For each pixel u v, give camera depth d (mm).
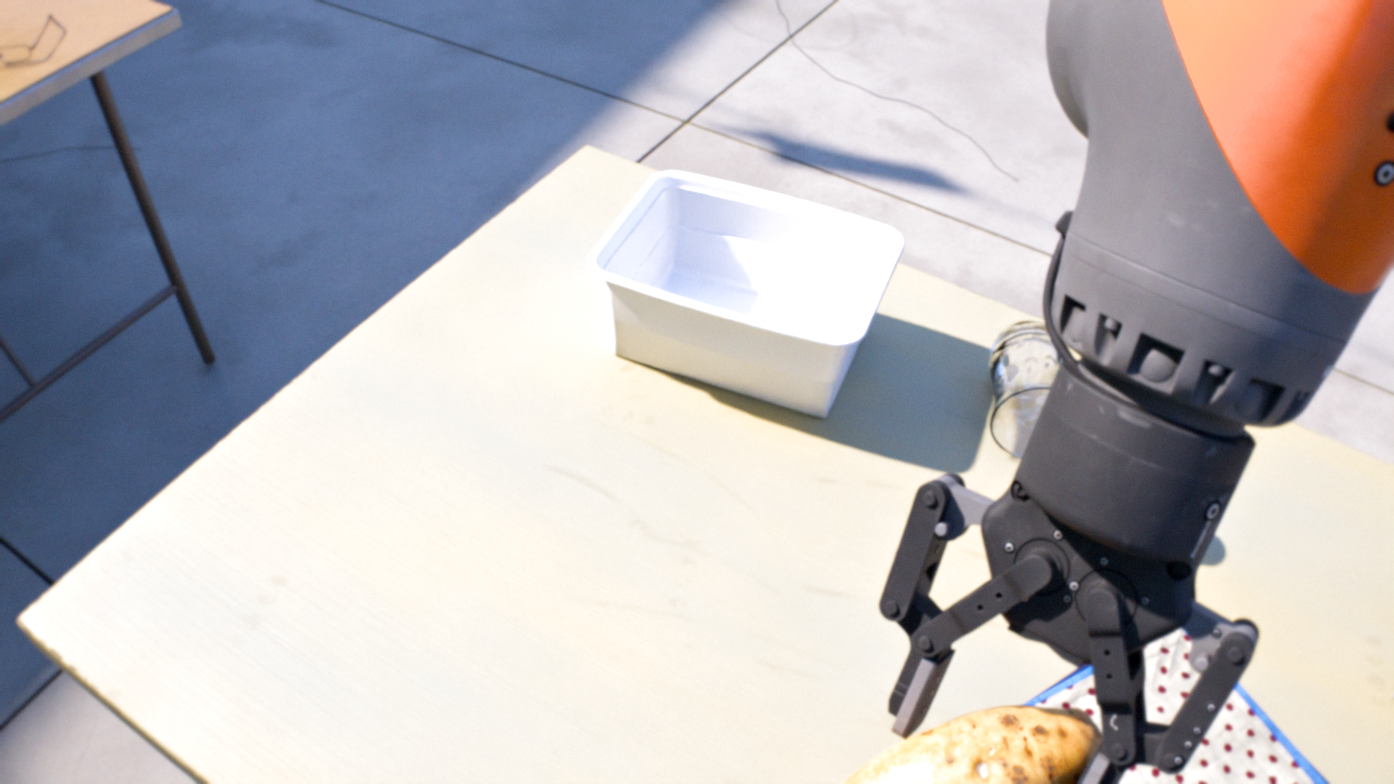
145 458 1851
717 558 836
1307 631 801
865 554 844
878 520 868
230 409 1944
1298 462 929
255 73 2805
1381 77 282
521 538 841
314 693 736
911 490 891
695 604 805
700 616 798
